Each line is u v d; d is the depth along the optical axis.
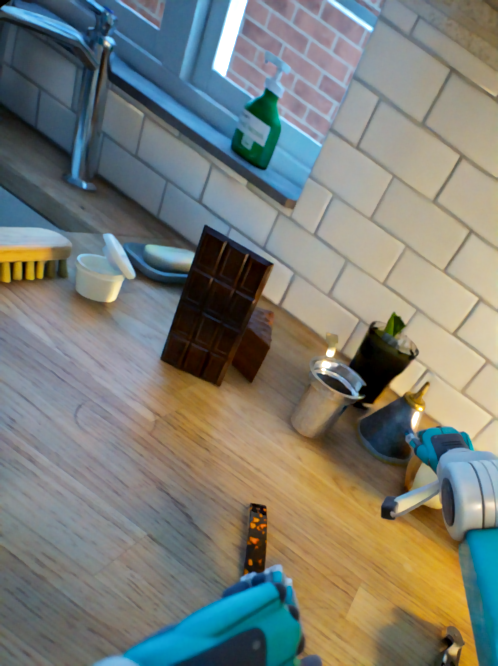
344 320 0.690
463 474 0.259
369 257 0.637
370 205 0.607
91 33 0.543
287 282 0.696
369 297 0.661
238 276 0.380
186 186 0.686
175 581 0.267
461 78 0.516
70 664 0.208
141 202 0.724
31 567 0.231
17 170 0.582
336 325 0.698
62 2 0.785
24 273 0.412
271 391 0.503
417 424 0.527
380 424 0.521
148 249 0.552
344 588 0.336
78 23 0.792
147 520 0.289
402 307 0.651
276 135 0.658
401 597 0.362
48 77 0.688
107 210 0.642
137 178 0.709
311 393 0.441
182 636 0.138
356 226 0.625
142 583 0.255
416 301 0.640
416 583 0.386
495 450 0.694
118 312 0.455
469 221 0.574
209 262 0.372
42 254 0.409
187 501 0.318
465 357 0.650
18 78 0.707
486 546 0.234
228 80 0.771
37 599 0.221
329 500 0.409
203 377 0.441
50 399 0.322
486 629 0.211
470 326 0.629
